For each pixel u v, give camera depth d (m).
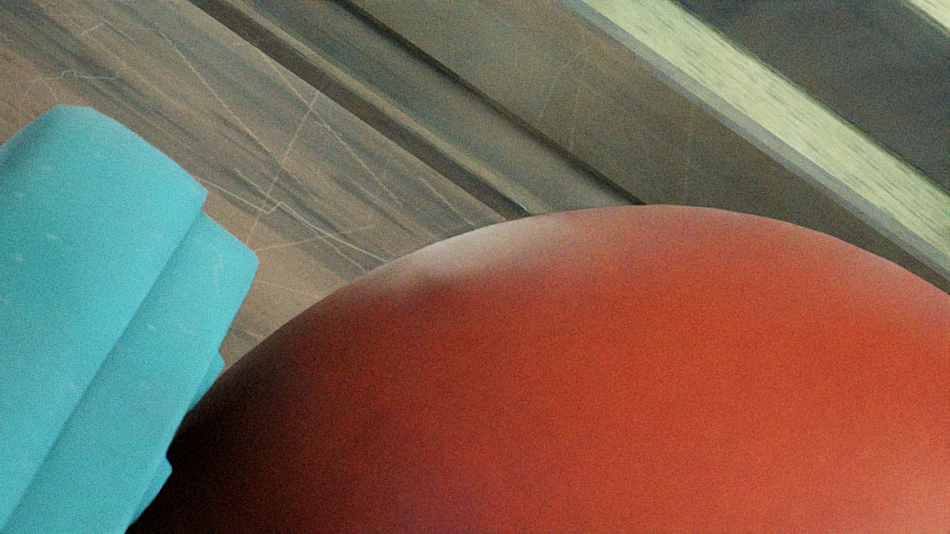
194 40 0.257
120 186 0.076
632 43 0.303
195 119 0.259
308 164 0.261
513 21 0.295
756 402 0.078
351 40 0.279
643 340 0.080
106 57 0.257
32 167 0.074
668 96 0.298
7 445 0.058
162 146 0.260
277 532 0.075
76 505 0.060
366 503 0.075
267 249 0.263
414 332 0.082
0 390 0.061
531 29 0.296
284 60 0.259
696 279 0.084
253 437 0.080
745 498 0.075
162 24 0.257
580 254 0.086
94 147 0.078
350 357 0.082
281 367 0.084
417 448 0.076
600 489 0.074
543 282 0.083
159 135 0.259
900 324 0.085
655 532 0.074
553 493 0.074
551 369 0.078
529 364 0.078
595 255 0.086
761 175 0.301
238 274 0.079
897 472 0.077
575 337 0.080
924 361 0.083
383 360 0.080
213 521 0.077
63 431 0.062
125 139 0.080
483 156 0.270
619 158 0.300
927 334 0.085
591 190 0.292
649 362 0.079
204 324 0.074
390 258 0.264
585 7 0.304
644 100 0.298
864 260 0.091
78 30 0.257
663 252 0.086
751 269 0.085
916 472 0.078
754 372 0.079
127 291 0.071
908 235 0.311
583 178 0.295
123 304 0.070
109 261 0.071
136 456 0.064
